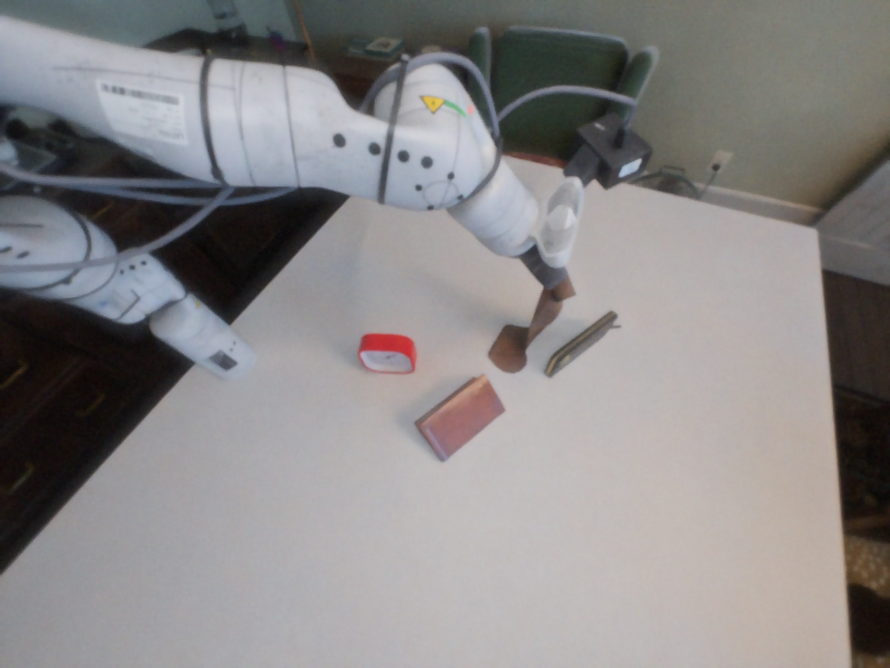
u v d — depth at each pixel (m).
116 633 0.532
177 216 1.478
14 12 1.180
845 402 1.470
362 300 0.853
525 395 0.701
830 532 0.550
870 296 1.750
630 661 0.484
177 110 0.181
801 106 1.444
